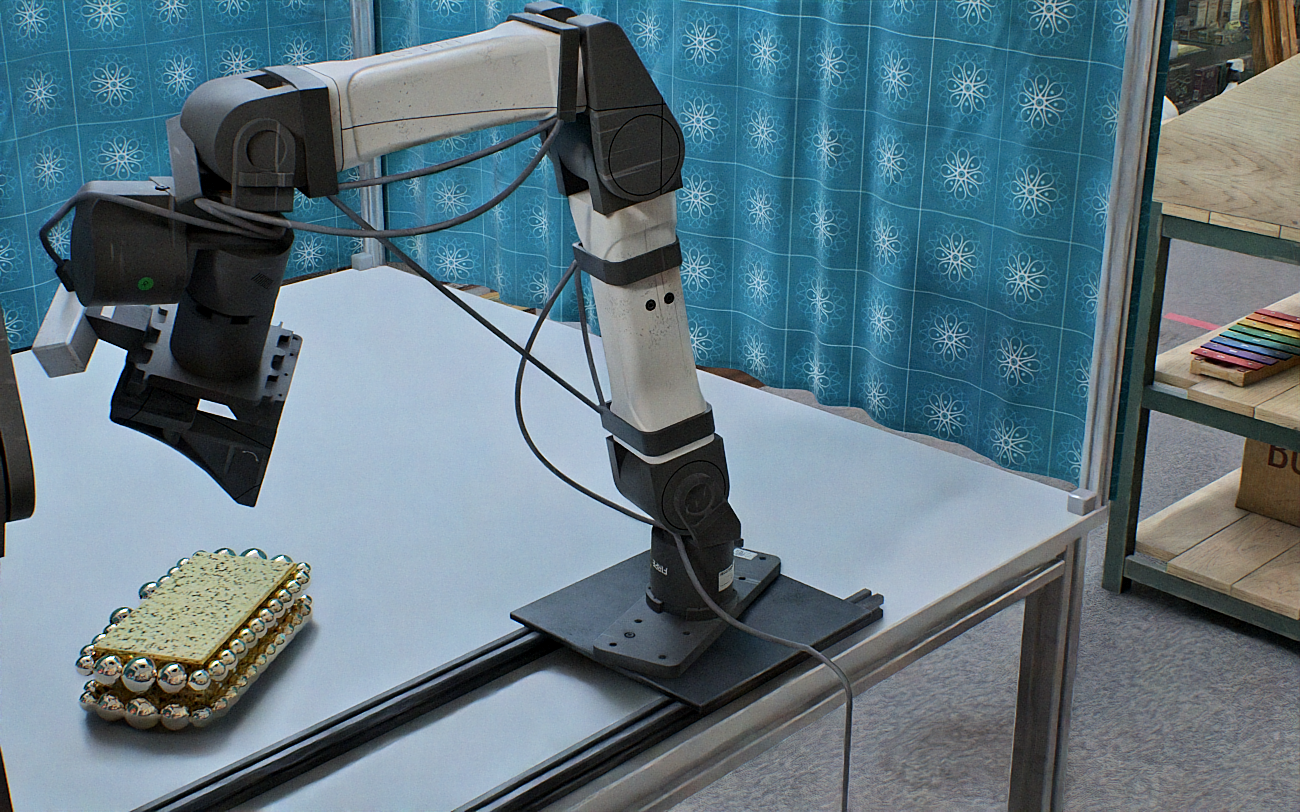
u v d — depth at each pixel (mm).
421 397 1890
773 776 2875
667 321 1278
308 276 4304
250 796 1208
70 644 1403
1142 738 2998
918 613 1466
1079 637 3310
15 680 1354
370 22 2205
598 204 1215
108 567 1523
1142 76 1510
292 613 1407
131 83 2030
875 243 1798
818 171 1831
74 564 1528
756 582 1427
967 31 1658
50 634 1418
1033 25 1603
